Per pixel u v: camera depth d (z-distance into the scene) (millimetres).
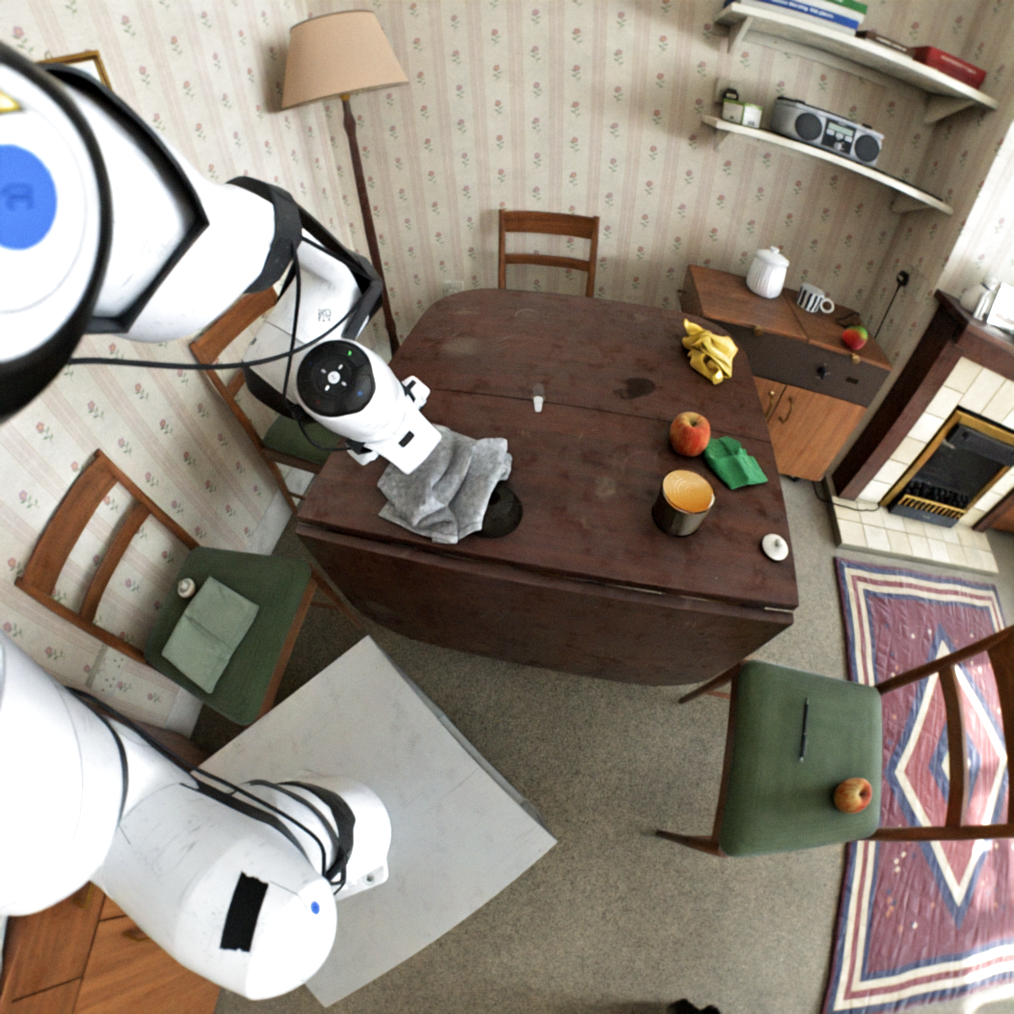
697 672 842
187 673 785
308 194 1250
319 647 1311
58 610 612
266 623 878
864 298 1216
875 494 1445
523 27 823
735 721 740
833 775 610
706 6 631
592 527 677
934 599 1226
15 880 53
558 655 916
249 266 222
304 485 1692
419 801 469
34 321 55
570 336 995
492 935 789
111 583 825
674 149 1065
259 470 1403
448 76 1001
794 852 827
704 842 663
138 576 918
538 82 980
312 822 300
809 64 659
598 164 1184
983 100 383
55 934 247
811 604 1302
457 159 1266
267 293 1156
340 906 376
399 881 403
